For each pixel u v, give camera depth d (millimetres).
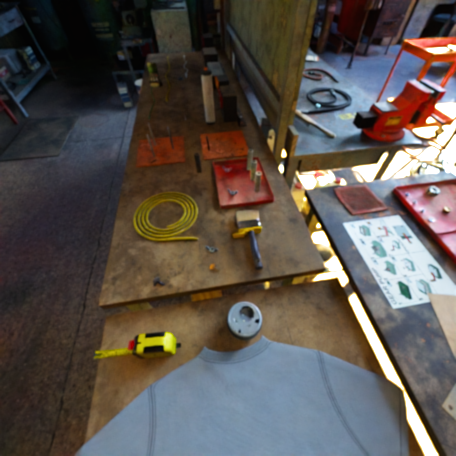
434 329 575
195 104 1336
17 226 1864
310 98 1333
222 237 750
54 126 2817
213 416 506
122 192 880
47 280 1573
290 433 489
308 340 605
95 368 1254
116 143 2605
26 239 1784
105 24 3970
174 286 645
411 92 996
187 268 680
